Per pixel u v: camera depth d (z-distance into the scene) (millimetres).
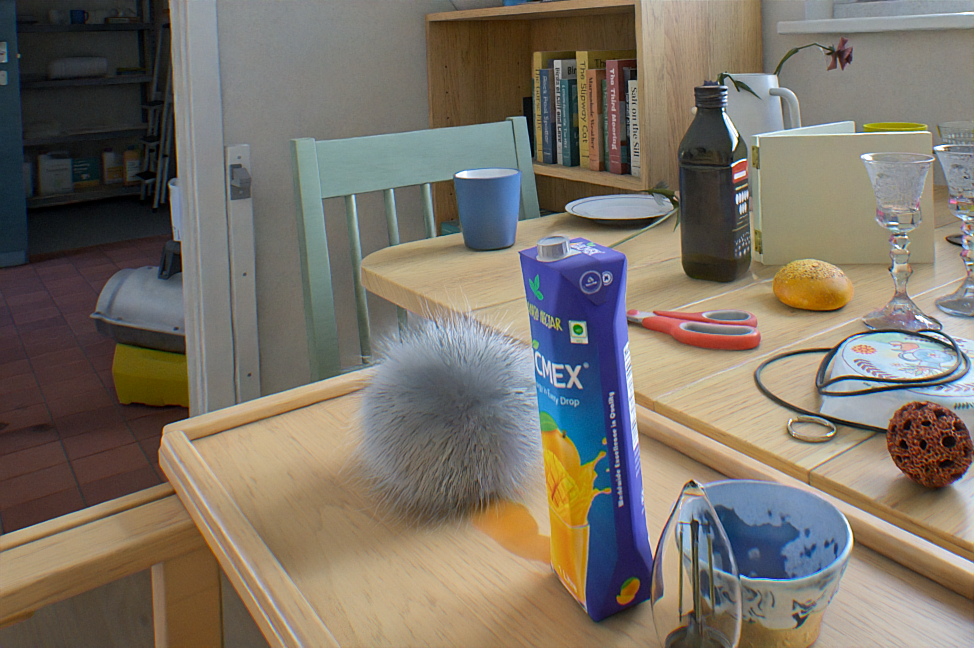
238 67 1831
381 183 1198
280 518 465
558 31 2145
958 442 458
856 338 625
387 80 2046
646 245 1036
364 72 2009
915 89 1423
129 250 4291
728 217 857
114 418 2311
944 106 1385
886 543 409
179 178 1803
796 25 1548
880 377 554
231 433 571
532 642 362
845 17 1621
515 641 363
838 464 498
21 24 5275
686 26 1524
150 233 4680
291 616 367
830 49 1286
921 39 1411
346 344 1982
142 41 5990
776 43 1647
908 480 478
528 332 742
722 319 747
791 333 716
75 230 4835
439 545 435
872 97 1488
